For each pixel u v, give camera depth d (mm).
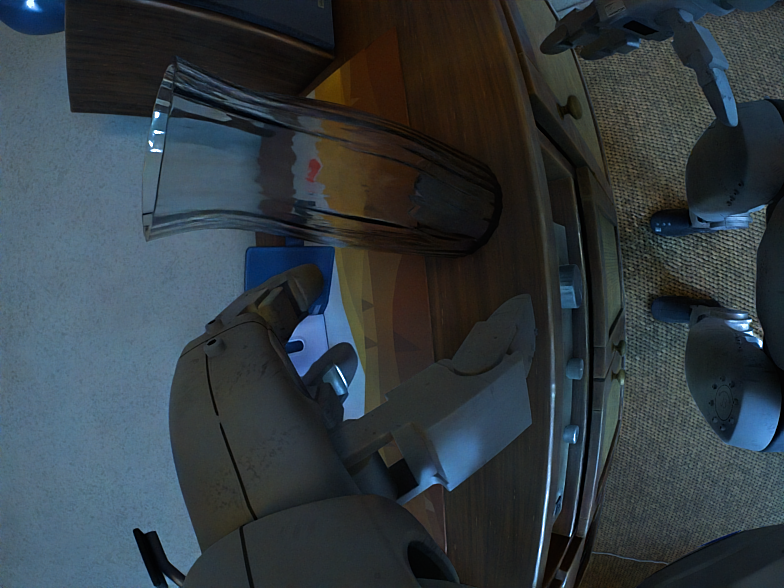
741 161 158
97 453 308
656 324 718
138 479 346
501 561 230
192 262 448
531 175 197
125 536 305
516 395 83
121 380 354
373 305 311
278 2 256
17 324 244
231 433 57
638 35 184
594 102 756
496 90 203
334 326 361
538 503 207
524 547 214
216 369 72
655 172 675
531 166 196
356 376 342
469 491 253
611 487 801
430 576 60
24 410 237
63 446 271
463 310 245
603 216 505
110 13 154
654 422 719
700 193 250
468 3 203
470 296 240
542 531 204
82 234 320
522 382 83
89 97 241
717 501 546
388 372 306
